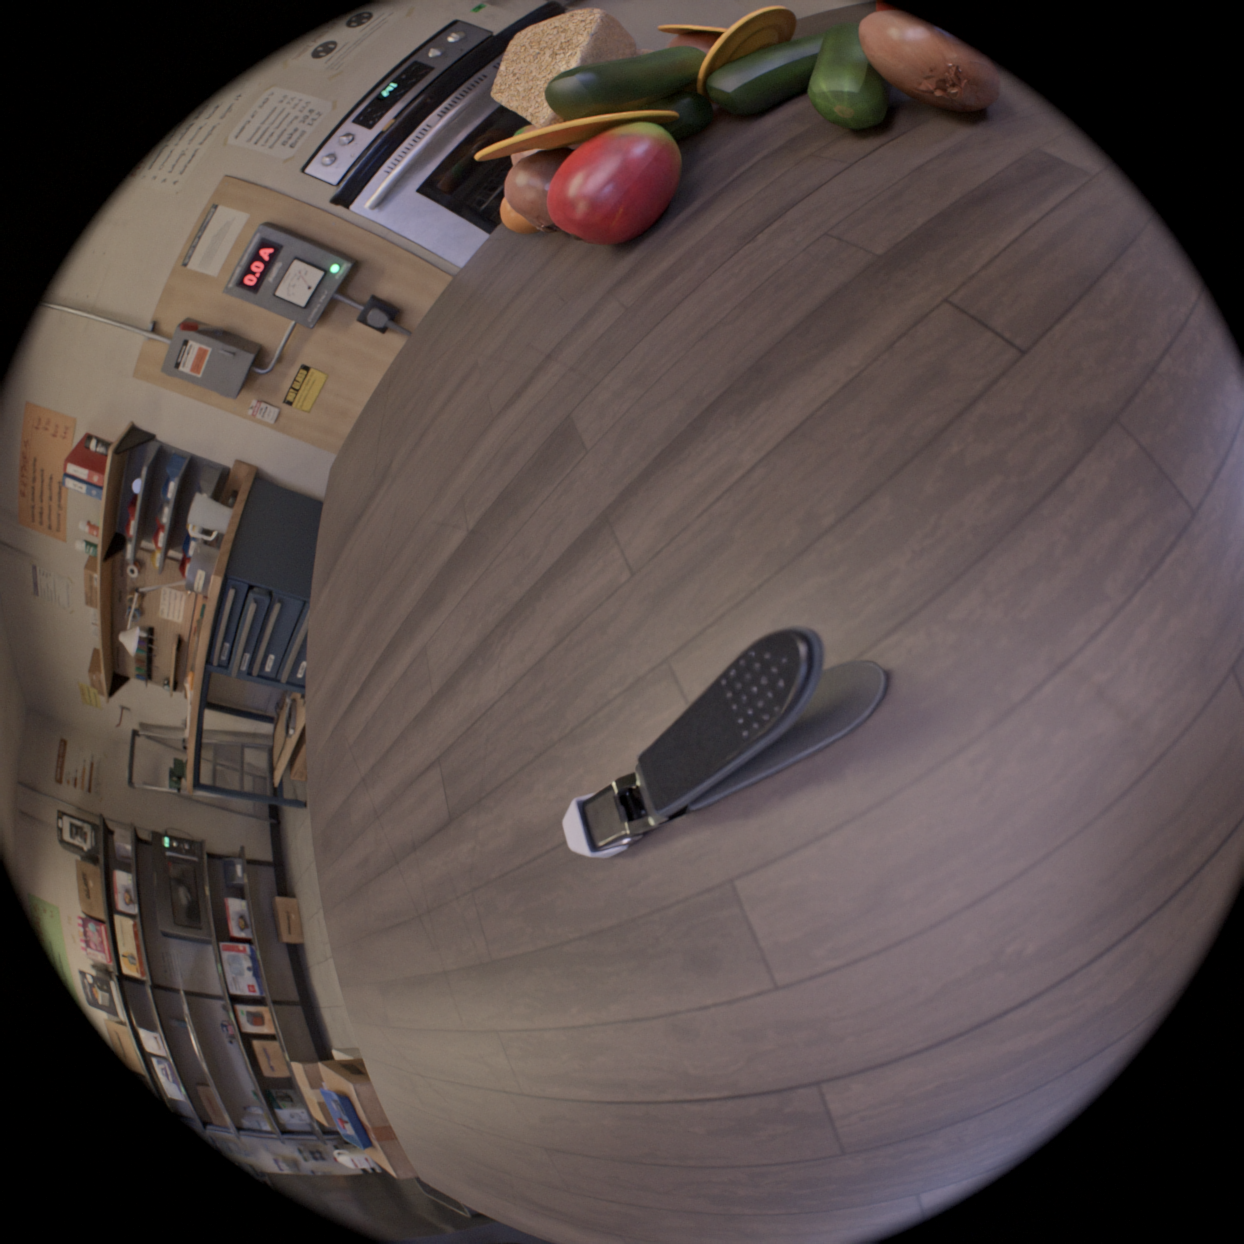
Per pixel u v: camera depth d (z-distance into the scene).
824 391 0.133
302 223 1.114
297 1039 2.137
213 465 1.668
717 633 0.140
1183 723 0.051
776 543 0.134
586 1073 0.125
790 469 0.136
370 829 0.267
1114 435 0.071
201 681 1.647
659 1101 0.105
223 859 2.755
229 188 0.798
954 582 0.099
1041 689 0.080
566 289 0.268
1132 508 0.068
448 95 0.572
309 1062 0.932
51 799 1.543
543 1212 0.103
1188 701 0.051
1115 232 0.056
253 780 3.315
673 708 0.144
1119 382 0.069
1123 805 0.059
